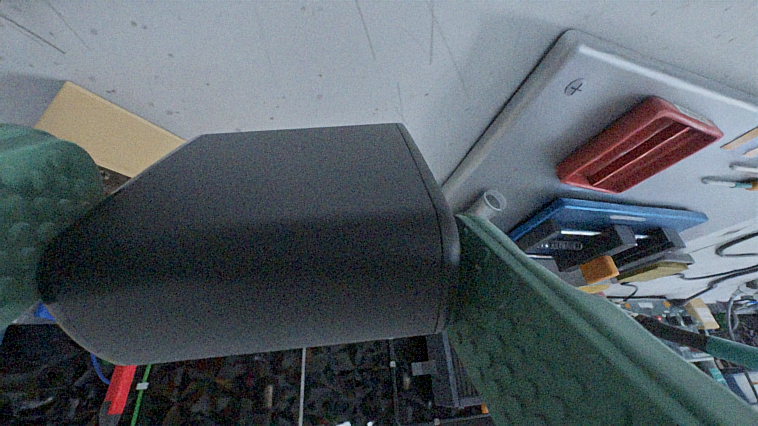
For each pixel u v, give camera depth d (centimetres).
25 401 38.4
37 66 10.4
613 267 21.4
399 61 11.3
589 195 19.4
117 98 11.8
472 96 13.0
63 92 10.6
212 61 10.8
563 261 24.9
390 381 53.0
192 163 6.3
